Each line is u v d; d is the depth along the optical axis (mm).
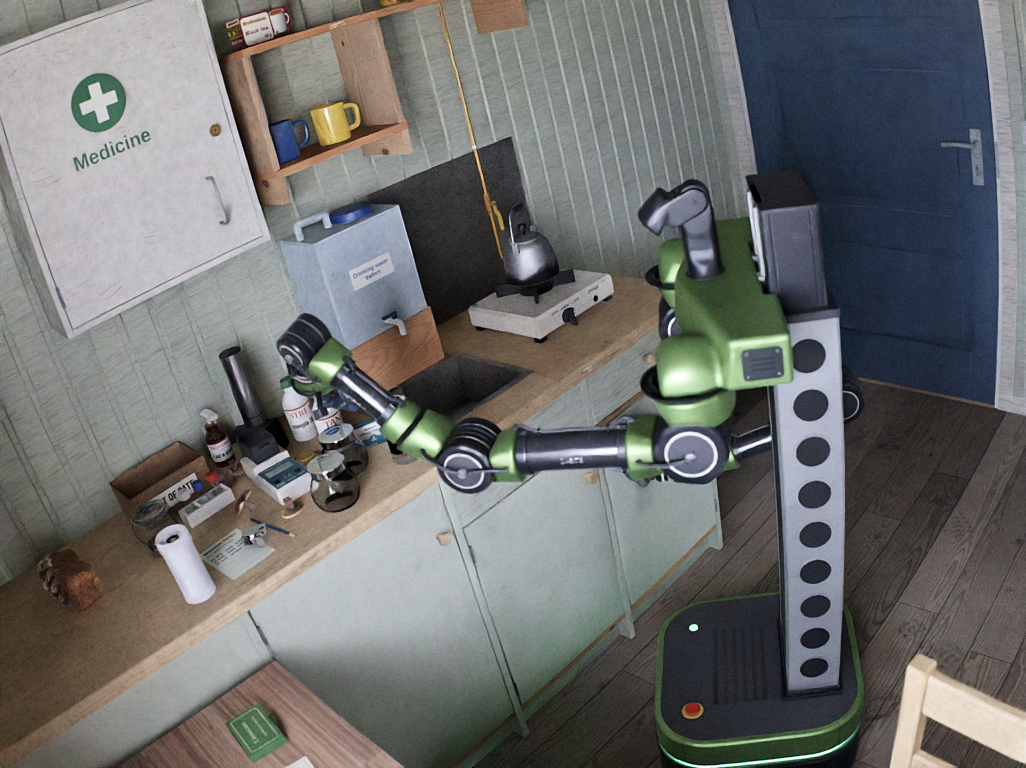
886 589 2216
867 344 3166
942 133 2532
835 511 1448
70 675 1302
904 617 2097
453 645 1847
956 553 2246
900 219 2812
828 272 3163
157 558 1605
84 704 1238
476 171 2375
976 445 2668
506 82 2399
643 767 1908
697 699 1758
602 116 2701
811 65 2792
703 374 1204
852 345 3224
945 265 2757
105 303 1554
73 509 1740
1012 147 2341
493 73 2360
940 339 2911
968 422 2800
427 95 2220
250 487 1790
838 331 1293
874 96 2662
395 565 1692
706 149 3126
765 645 1847
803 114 2914
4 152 1345
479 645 1905
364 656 1675
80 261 1501
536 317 2084
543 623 2048
